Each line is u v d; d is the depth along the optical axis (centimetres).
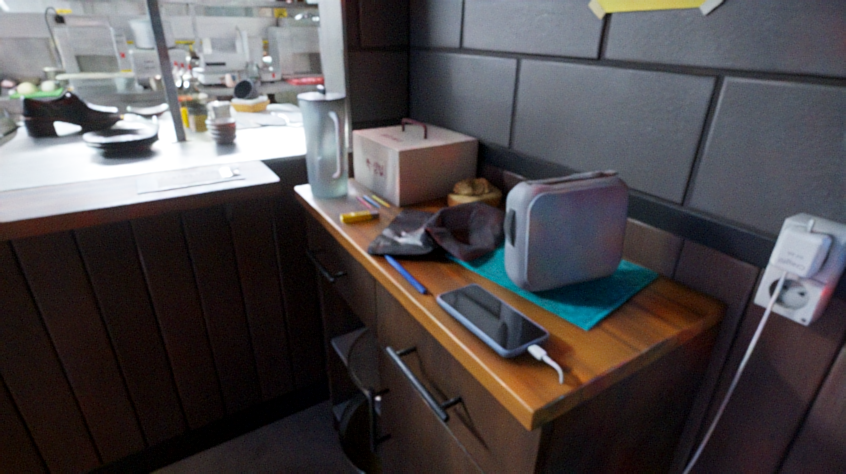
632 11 68.9
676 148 67.6
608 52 73.8
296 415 151.9
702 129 64.1
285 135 140.1
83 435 116.9
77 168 104.8
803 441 61.1
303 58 349.5
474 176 108.8
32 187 92.5
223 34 326.7
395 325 78.3
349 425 134.7
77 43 258.6
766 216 59.2
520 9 87.9
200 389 130.0
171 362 122.4
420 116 128.0
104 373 114.0
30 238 95.6
